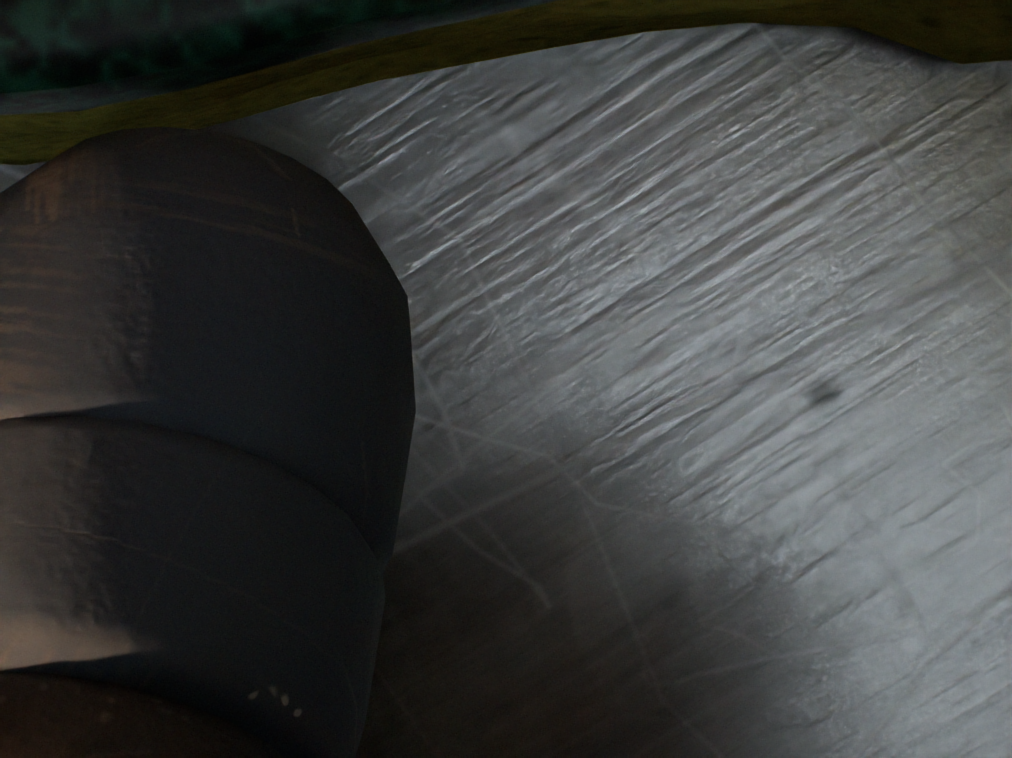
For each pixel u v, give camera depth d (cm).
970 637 13.8
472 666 13.8
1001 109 13.8
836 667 13.8
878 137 13.8
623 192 13.8
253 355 9.8
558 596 13.8
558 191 13.8
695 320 13.8
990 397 13.8
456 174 13.8
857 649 13.8
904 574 13.8
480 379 13.8
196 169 10.1
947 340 13.8
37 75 11.2
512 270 13.8
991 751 13.8
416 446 13.8
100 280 9.8
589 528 13.8
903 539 13.8
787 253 13.8
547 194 13.8
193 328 9.7
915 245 13.8
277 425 9.7
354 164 13.8
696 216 13.8
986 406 13.8
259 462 9.6
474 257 13.8
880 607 13.8
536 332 13.8
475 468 13.8
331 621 9.7
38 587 9.2
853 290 13.8
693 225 13.8
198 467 9.5
